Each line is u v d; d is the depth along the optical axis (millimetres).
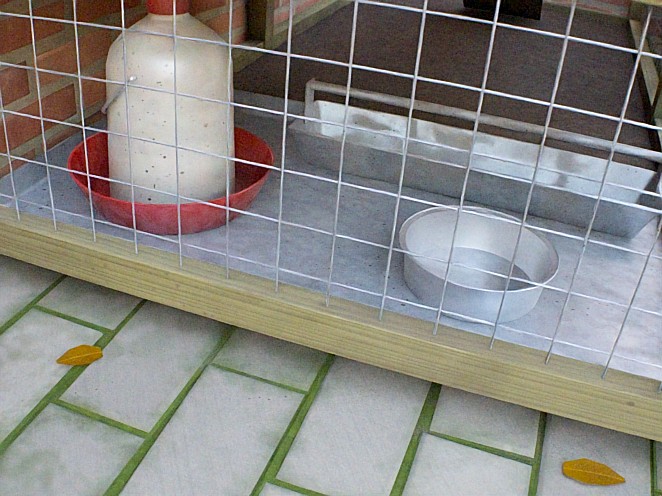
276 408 656
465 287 663
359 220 857
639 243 863
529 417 668
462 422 658
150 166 772
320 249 794
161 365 694
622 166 924
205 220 784
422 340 609
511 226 788
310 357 724
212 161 796
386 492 583
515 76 1557
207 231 809
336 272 757
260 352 725
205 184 803
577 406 588
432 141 994
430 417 667
